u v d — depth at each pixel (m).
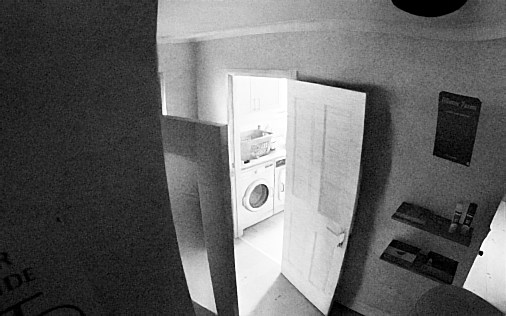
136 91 0.534
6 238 0.392
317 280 2.275
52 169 0.438
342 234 1.901
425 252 1.601
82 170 0.489
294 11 1.573
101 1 0.419
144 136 0.570
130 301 0.614
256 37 2.468
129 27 0.483
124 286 0.597
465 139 1.278
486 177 1.206
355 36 1.739
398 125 1.664
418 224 1.457
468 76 1.182
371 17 1.465
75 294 0.497
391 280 1.863
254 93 3.628
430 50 1.334
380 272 1.949
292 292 2.567
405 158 1.668
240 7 1.447
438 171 1.477
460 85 1.235
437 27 1.209
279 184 3.908
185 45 3.178
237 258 3.136
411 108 1.560
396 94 1.624
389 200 1.819
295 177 2.394
